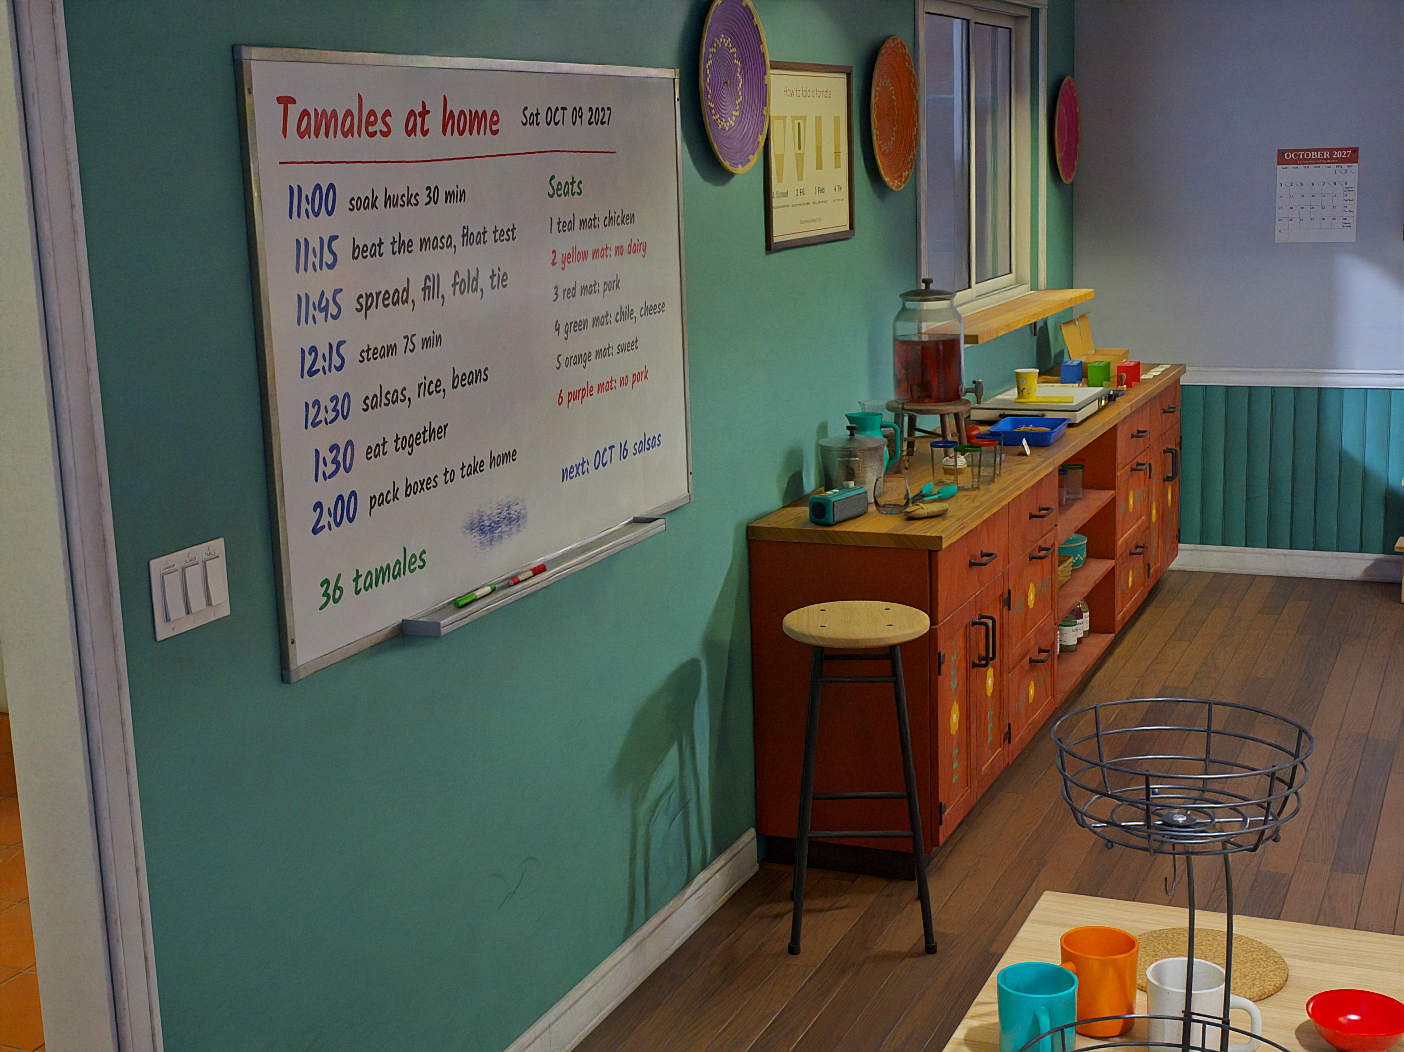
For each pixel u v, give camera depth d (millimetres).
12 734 2533
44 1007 2609
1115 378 7076
